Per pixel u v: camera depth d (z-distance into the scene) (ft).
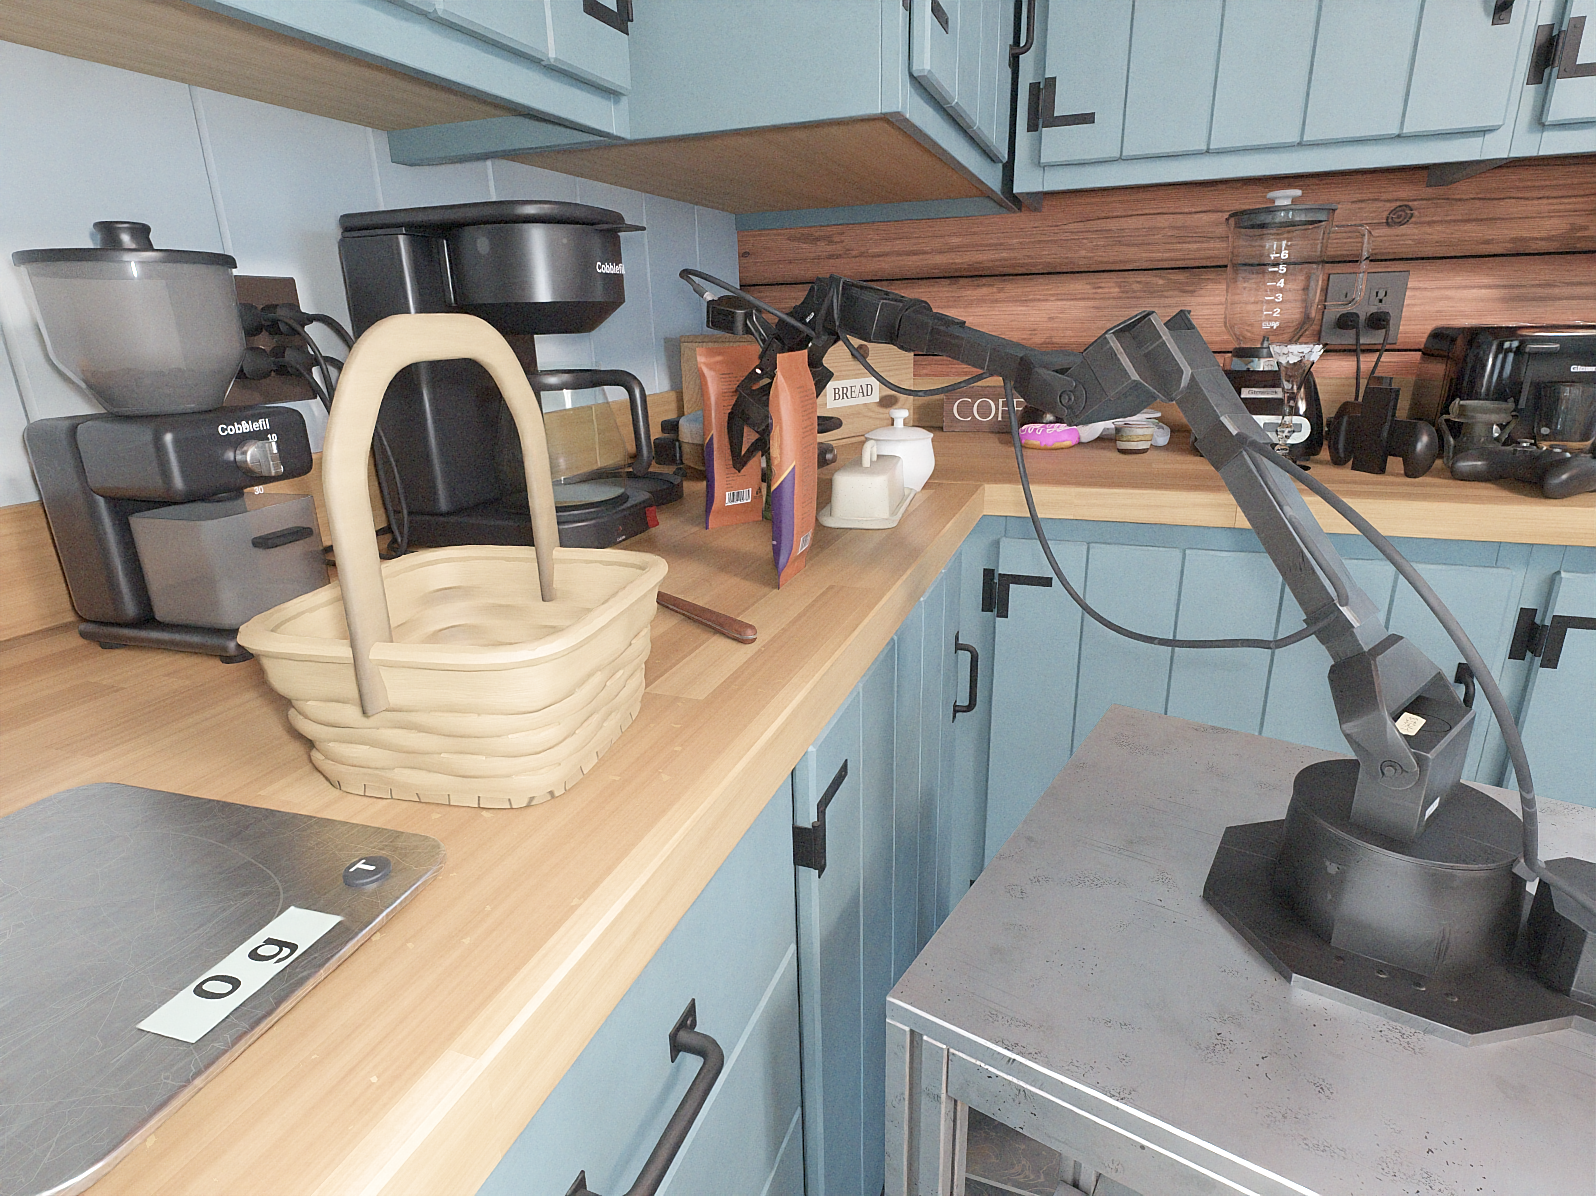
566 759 1.396
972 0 3.160
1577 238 4.578
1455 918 1.611
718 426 3.033
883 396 5.357
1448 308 4.843
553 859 1.246
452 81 2.196
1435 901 1.613
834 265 5.960
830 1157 2.633
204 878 1.125
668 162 3.988
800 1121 2.298
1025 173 4.459
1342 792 1.838
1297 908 1.824
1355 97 3.852
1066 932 1.837
